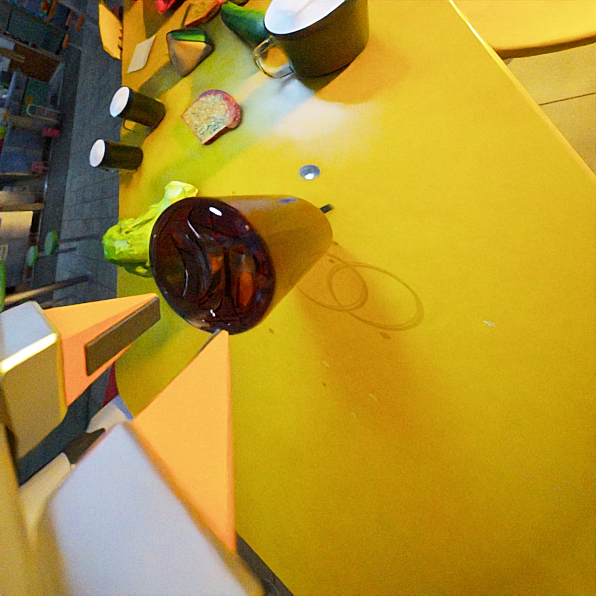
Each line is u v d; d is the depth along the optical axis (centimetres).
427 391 15.1
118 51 73.0
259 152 27.9
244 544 83.5
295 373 20.7
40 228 403.6
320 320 20.1
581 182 12.7
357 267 19.0
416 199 17.3
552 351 12.3
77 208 284.5
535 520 11.8
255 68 31.0
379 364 17.0
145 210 43.6
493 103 15.5
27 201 415.1
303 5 16.9
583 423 11.4
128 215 47.9
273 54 29.3
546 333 12.6
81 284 231.5
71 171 334.6
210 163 33.6
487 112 15.6
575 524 11.1
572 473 11.4
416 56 18.9
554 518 11.5
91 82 350.2
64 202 329.5
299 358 20.7
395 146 18.7
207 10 39.6
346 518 16.6
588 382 11.5
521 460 12.4
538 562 11.5
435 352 15.2
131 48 65.0
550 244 13.0
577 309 12.1
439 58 17.9
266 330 23.3
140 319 6.6
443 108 17.2
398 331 16.6
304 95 25.2
